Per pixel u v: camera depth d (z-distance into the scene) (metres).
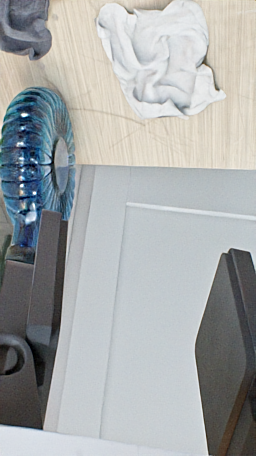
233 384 0.152
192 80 0.619
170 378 1.698
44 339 0.138
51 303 0.142
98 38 0.595
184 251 1.861
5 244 2.240
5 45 0.599
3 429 0.100
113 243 1.859
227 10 0.554
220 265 0.176
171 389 1.686
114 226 1.883
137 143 0.697
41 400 0.148
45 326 0.136
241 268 0.168
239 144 0.678
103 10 0.568
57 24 0.589
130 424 1.648
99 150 0.714
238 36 0.573
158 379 1.698
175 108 0.629
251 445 0.144
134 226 1.899
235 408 0.150
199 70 0.592
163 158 0.710
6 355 0.134
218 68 0.604
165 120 0.665
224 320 0.166
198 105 0.632
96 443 0.102
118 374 1.705
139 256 1.856
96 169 1.970
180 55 0.595
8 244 2.233
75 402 1.660
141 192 1.933
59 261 0.155
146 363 1.717
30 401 0.125
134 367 1.713
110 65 0.618
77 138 0.703
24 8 0.571
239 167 0.706
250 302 0.158
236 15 0.557
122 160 0.722
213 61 0.598
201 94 0.618
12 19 0.584
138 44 0.590
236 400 0.149
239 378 0.149
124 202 1.918
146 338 1.747
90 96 0.653
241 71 0.603
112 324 1.764
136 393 1.682
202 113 0.651
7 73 0.643
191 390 1.684
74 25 0.587
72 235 1.930
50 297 0.143
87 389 1.674
